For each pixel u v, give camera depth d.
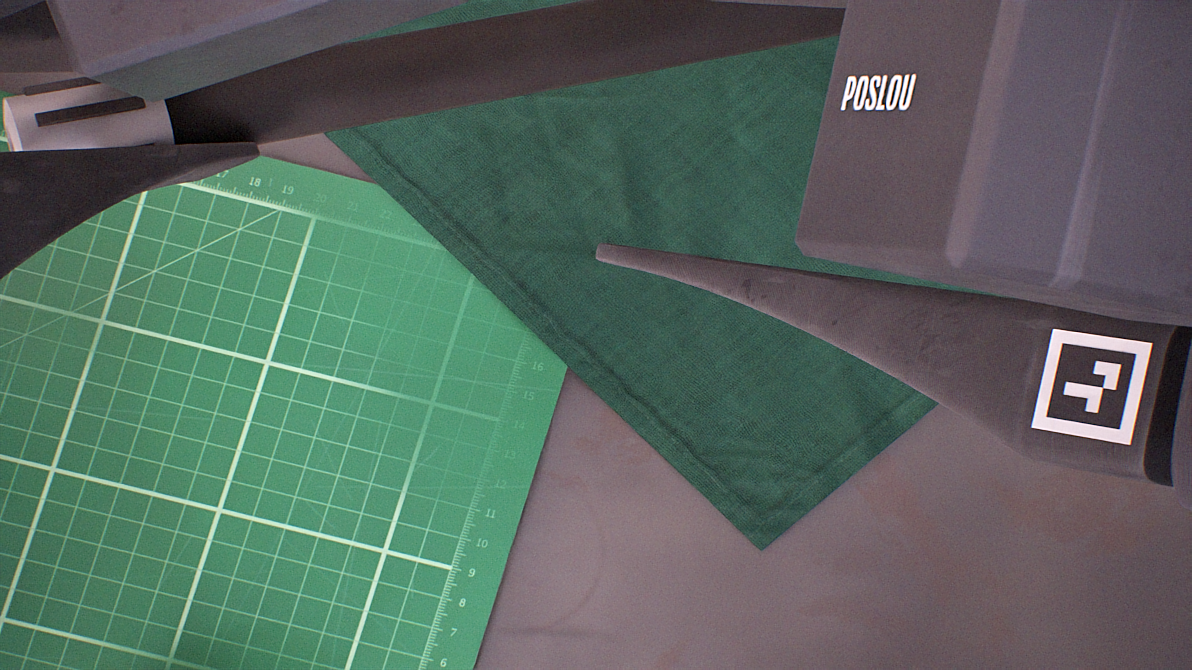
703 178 0.788
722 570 0.781
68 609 0.778
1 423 0.782
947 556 0.781
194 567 0.778
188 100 0.529
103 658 0.777
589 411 0.785
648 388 0.783
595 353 0.782
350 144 0.788
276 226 0.786
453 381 0.782
